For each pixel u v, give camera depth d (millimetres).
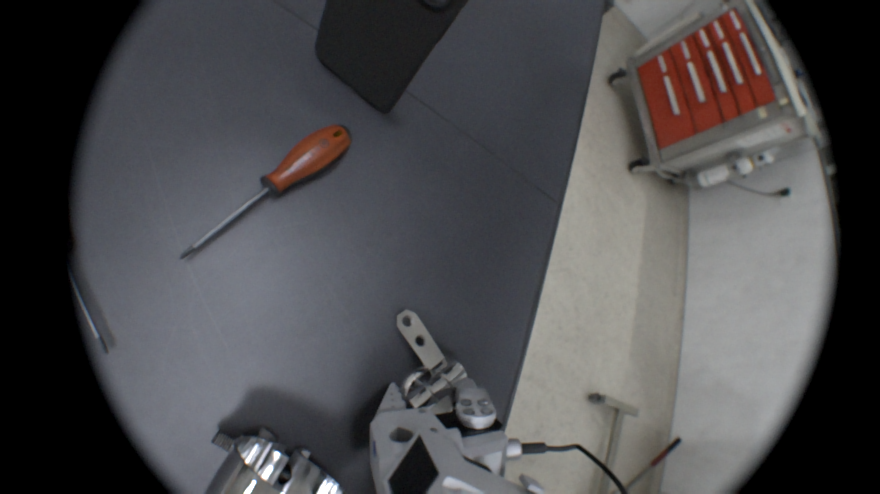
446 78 344
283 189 228
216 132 226
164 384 179
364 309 251
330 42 253
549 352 1452
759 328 1565
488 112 362
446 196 310
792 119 1403
